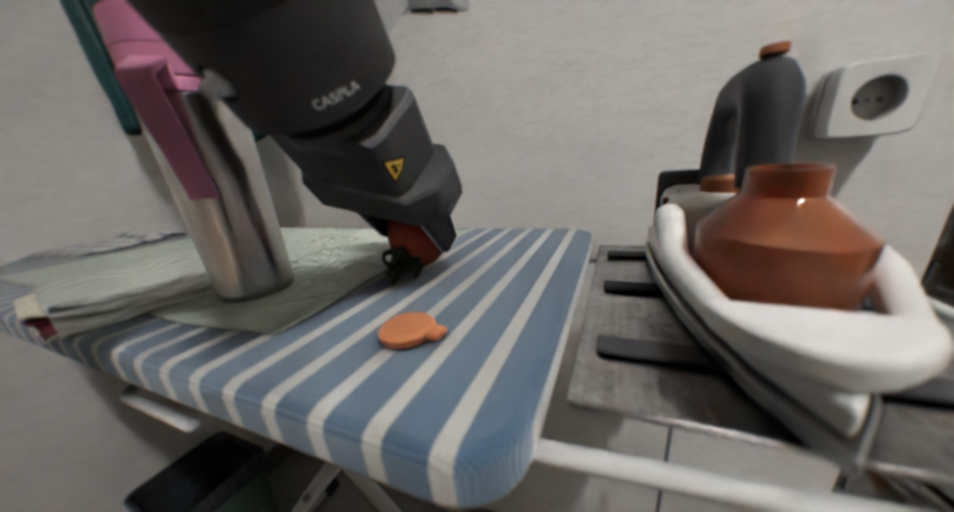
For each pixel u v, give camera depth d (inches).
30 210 24.12
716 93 14.84
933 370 3.58
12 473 24.01
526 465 4.64
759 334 4.29
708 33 14.23
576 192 18.78
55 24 24.71
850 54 12.86
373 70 5.59
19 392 24.10
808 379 4.05
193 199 8.34
